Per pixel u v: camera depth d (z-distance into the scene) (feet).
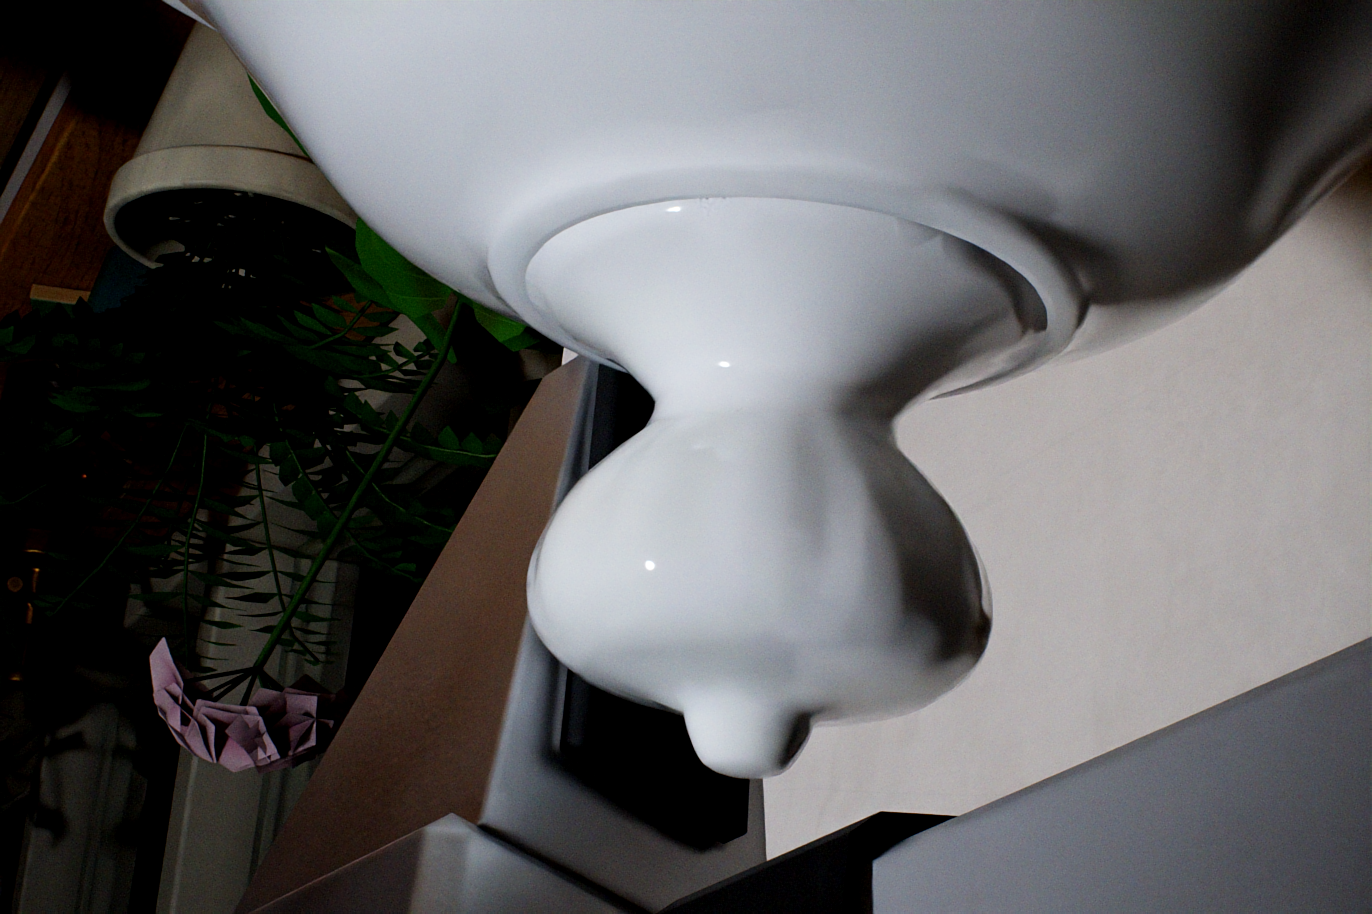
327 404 3.177
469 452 3.079
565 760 0.416
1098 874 0.253
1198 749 0.251
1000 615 0.871
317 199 3.147
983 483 0.903
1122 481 0.818
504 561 0.444
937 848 0.271
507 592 0.436
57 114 3.943
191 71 3.245
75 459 3.354
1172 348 0.807
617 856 0.415
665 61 0.365
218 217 3.256
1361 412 0.708
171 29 3.377
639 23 0.361
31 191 3.969
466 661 0.432
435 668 0.439
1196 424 0.785
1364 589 0.689
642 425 0.459
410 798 0.417
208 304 3.167
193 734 2.058
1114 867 0.251
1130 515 0.809
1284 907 0.233
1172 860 0.246
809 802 0.975
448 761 0.415
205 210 3.270
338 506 3.473
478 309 2.075
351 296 4.243
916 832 0.299
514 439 0.470
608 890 0.410
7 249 4.185
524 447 0.465
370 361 2.937
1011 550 0.874
